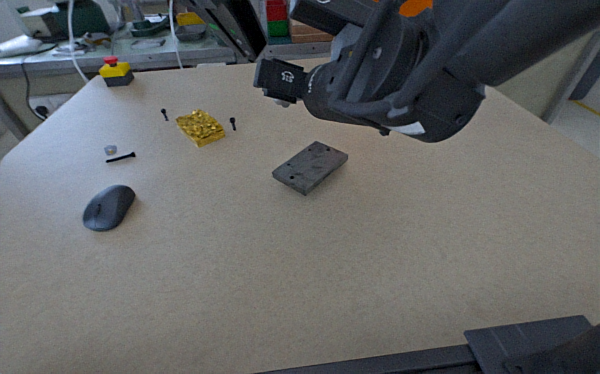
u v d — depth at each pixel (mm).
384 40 155
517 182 505
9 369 314
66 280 395
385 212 465
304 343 322
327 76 233
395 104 142
